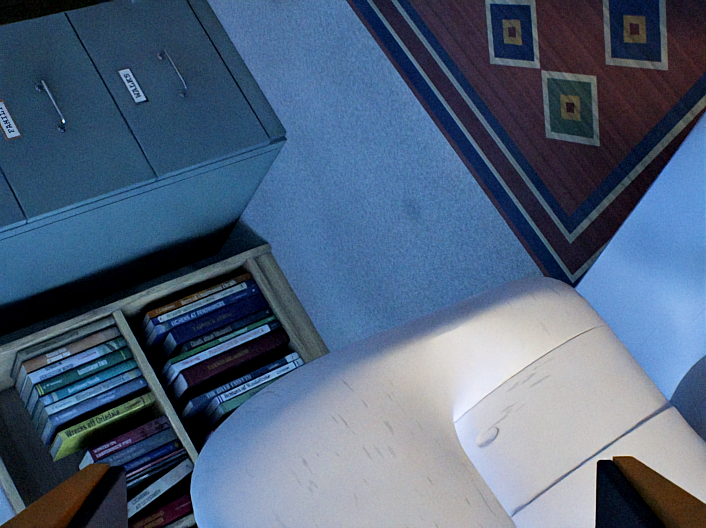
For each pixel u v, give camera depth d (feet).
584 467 1.276
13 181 7.039
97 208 7.391
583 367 1.329
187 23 8.206
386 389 1.162
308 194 8.192
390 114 7.047
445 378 1.249
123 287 9.188
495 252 6.680
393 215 7.406
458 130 6.545
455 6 6.192
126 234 8.122
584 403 1.305
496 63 6.087
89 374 7.886
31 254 7.483
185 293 8.735
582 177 5.861
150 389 8.046
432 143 6.805
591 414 1.300
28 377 7.754
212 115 7.909
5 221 6.890
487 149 6.396
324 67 7.457
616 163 5.633
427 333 1.243
